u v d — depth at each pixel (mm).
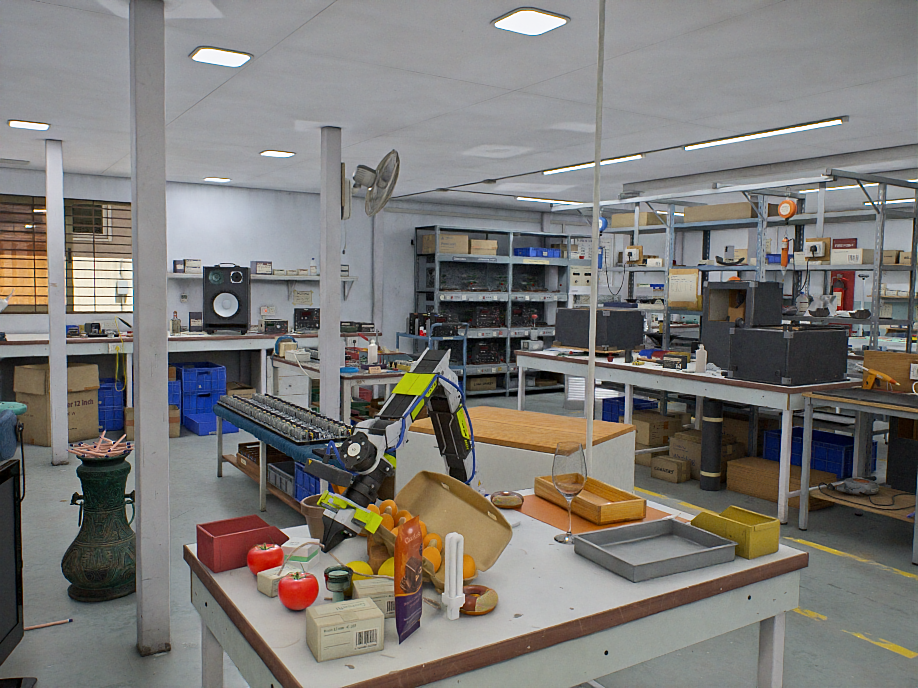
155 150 2671
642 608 1465
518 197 8332
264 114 4451
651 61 3271
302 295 8399
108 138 5310
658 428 5804
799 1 2560
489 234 9678
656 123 4511
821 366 4585
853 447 5086
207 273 7236
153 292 2699
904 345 7466
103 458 3230
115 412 6814
